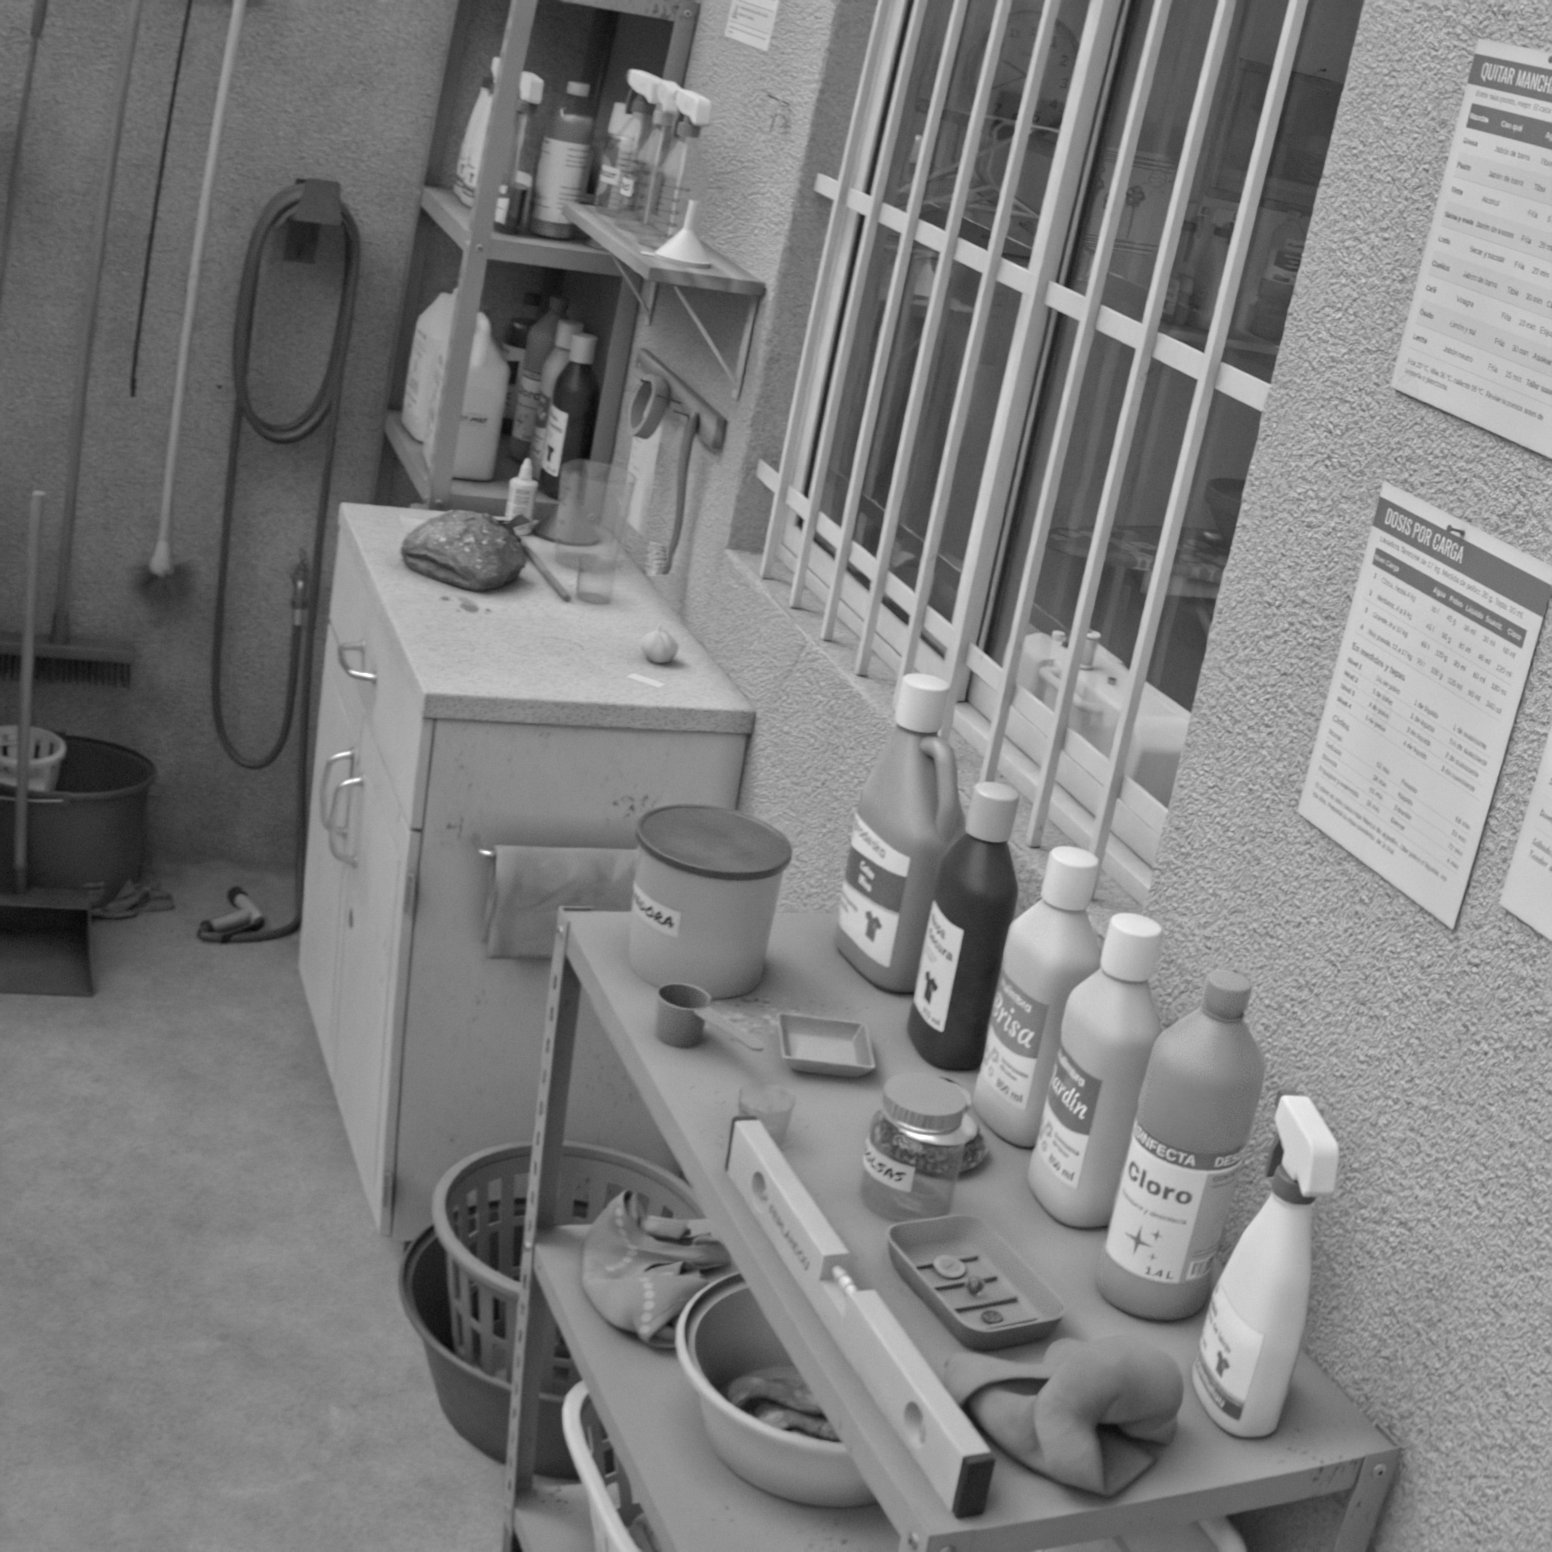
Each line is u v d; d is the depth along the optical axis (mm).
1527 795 1488
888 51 2724
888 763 2058
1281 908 1721
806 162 2755
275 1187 2775
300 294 3482
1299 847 1708
